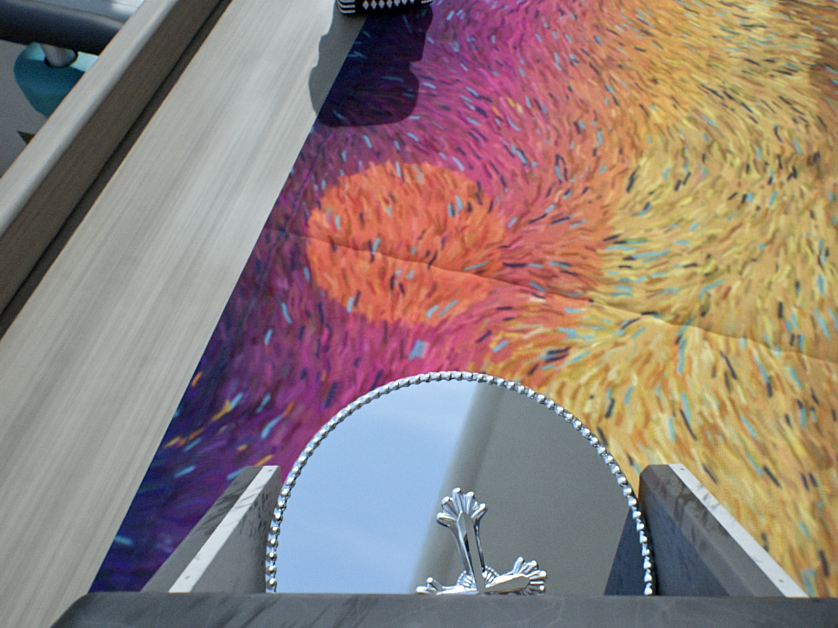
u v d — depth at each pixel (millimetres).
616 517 126
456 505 124
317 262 202
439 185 221
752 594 85
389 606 68
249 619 67
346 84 245
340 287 198
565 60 258
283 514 123
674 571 110
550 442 133
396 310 194
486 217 214
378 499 126
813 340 195
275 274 199
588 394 183
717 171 230
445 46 259
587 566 121
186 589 90
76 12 485
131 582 153
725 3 282
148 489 164
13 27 491
